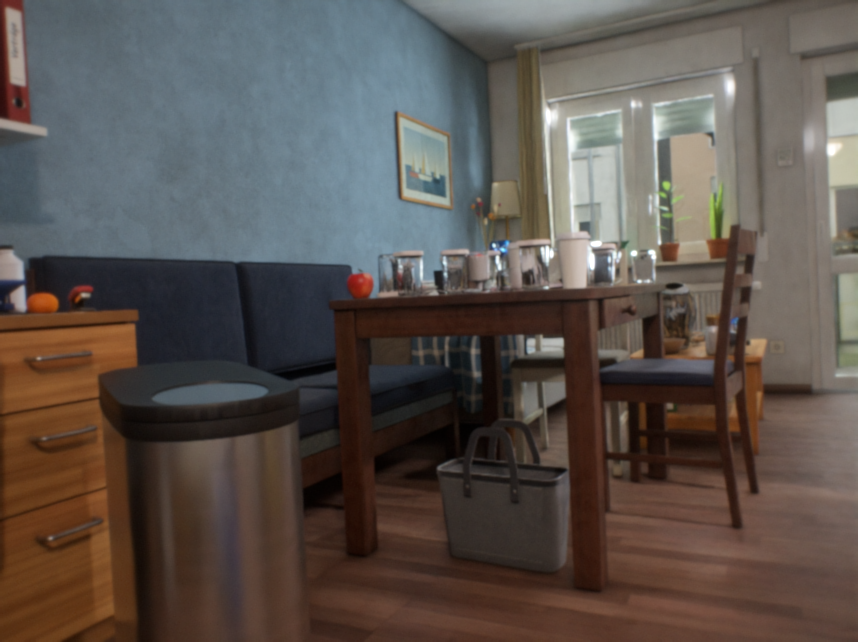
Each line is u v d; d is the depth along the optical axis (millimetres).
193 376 1178
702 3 4356
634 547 1965
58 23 2121
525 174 4921
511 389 3219
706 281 4633
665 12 4460
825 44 4253
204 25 2665
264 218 2939
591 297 1650
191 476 915
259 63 2942
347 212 3504
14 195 1981
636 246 4908
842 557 1823
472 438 1893
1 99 1672
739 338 2401
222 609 925
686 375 2129
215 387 1089
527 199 4935
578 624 1531
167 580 924
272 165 2996
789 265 4406
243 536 936
